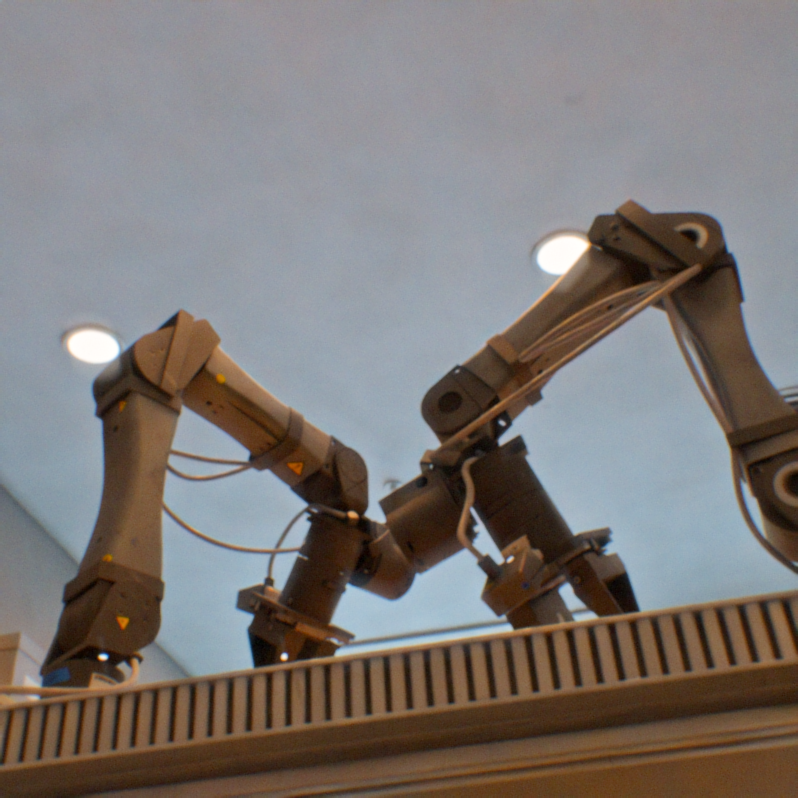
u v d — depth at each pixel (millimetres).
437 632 4580
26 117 2340
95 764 657
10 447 3331
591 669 612
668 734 620
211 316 2893
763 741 629
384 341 3016
